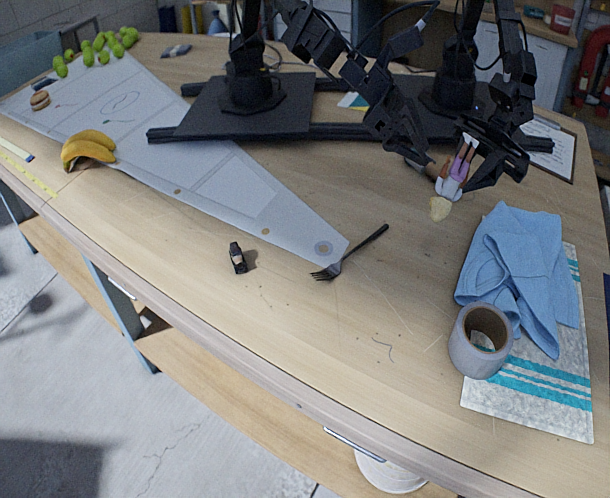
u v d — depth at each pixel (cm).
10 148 107.4
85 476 107.8
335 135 94.3
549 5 199.2
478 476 40.3
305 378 51.7
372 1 246.6
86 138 89.5
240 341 56.2
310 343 55.7
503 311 54.0
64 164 89.7
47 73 169.3
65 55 172.2
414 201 77.8
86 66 164.4
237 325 58.2
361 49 253.2
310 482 111.2
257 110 98.3
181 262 67.9
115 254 69.8
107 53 158.7
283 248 69.4
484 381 49.0
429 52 268.6
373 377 51.4
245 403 109.2
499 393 47.4
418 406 47.9
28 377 133.3
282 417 106.0
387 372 51.8
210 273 65.8
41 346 144.9
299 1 59.1
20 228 170.6
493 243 62.5
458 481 40.4
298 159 90.0
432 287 62.0
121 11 345.6
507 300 54.9
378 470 85.9
